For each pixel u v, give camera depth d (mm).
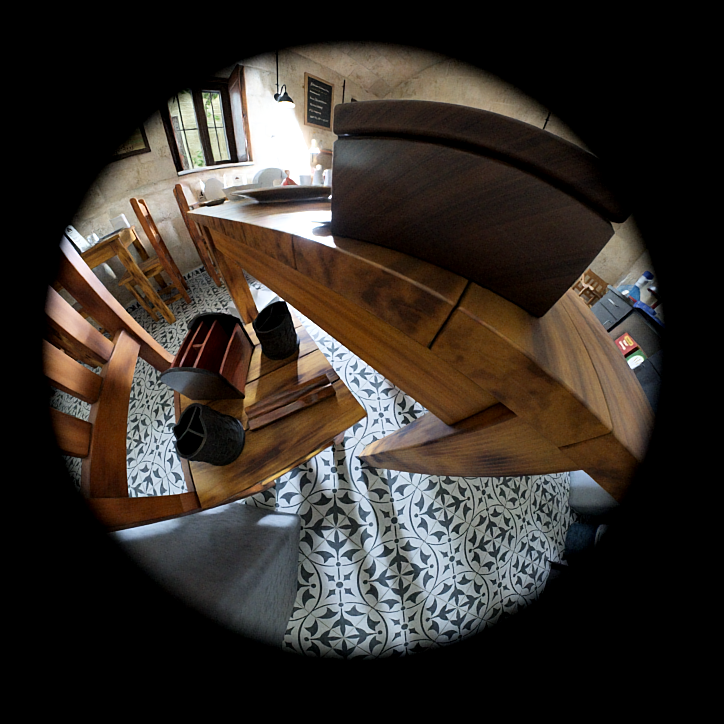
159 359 276
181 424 187
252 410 280
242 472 223
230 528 252
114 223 518
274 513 422
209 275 1391
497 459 84
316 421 299
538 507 438
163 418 575
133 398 583
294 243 69
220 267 380
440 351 52
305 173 1573
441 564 354
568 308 66
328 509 492
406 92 989
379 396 813
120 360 159
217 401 293
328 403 324
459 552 377
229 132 856
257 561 166
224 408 287
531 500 468
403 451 200
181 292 1030
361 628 200
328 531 439
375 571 350
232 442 223
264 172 313
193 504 162
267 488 459
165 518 112
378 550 402
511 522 422
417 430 198
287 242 72
